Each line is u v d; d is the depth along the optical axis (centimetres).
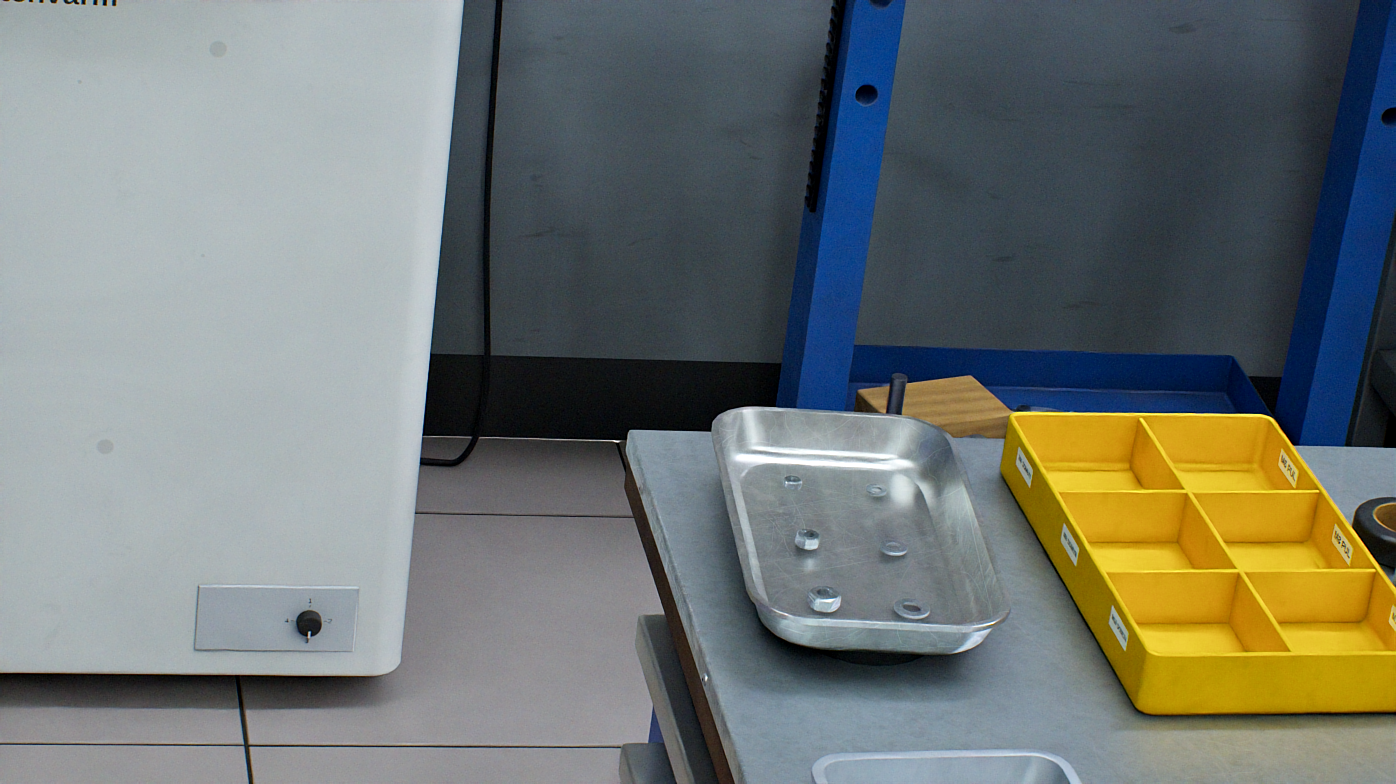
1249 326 428.2
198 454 348.1
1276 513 225.5
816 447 226.7
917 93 407.6
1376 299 425.1
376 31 332.2
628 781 229.4
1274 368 431.3
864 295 417.7
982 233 416.8
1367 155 381.7
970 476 230.1
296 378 346.3
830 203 373.5
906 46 404.8
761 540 217.1
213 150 334.6
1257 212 421.7
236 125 333.9
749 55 402.1
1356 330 390.9
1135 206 418.6
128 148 333.1
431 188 340.4
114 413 344.6
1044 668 210.7
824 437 226.7
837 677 207.2
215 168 335.4
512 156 402.6
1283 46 412.8
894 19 365.6
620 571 394.6
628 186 406.6
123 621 354.6
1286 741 206.9
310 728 360.7
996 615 207.2
